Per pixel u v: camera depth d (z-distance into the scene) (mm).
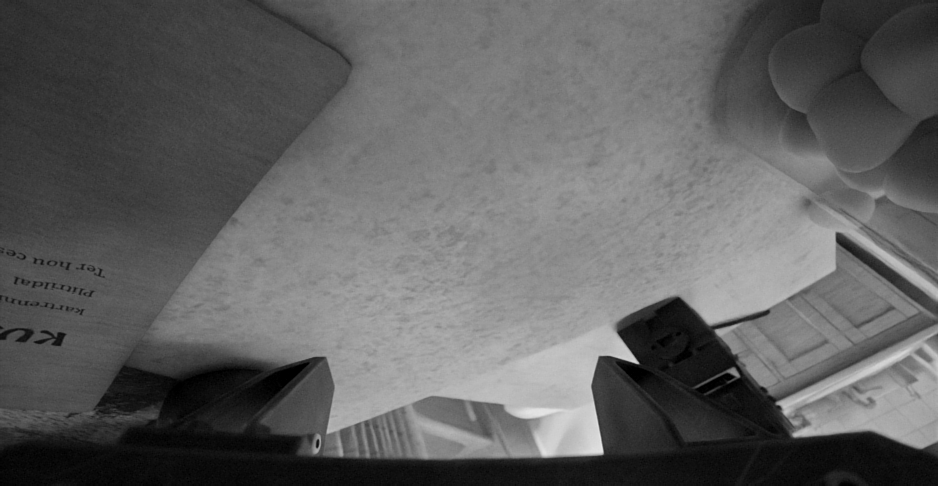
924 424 1458
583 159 142
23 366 130
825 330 1406
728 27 115
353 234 138
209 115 89
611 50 112
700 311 520
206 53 79
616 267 202
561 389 591
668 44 115
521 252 171
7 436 166
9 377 132
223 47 79
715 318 559
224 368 174
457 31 96
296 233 130
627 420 91
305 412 93
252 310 151
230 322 153
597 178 151
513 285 188
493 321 207
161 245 112
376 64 97
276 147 101
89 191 93
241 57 82
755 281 503
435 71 103
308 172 115
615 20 105
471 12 94
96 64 73
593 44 109
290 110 95
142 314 130
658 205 174
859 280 1469
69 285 112
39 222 94
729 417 86
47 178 87
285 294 150
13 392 139
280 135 99
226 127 93
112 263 111
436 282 170
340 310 166
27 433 168
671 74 124
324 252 140
